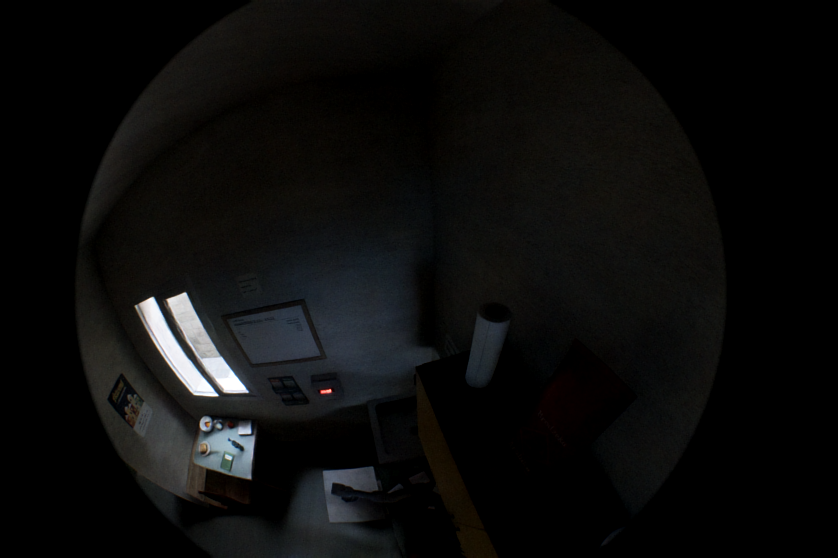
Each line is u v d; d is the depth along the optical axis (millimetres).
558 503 159
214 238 773
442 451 426
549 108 224
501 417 405
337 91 615
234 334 1042
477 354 446
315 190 841
